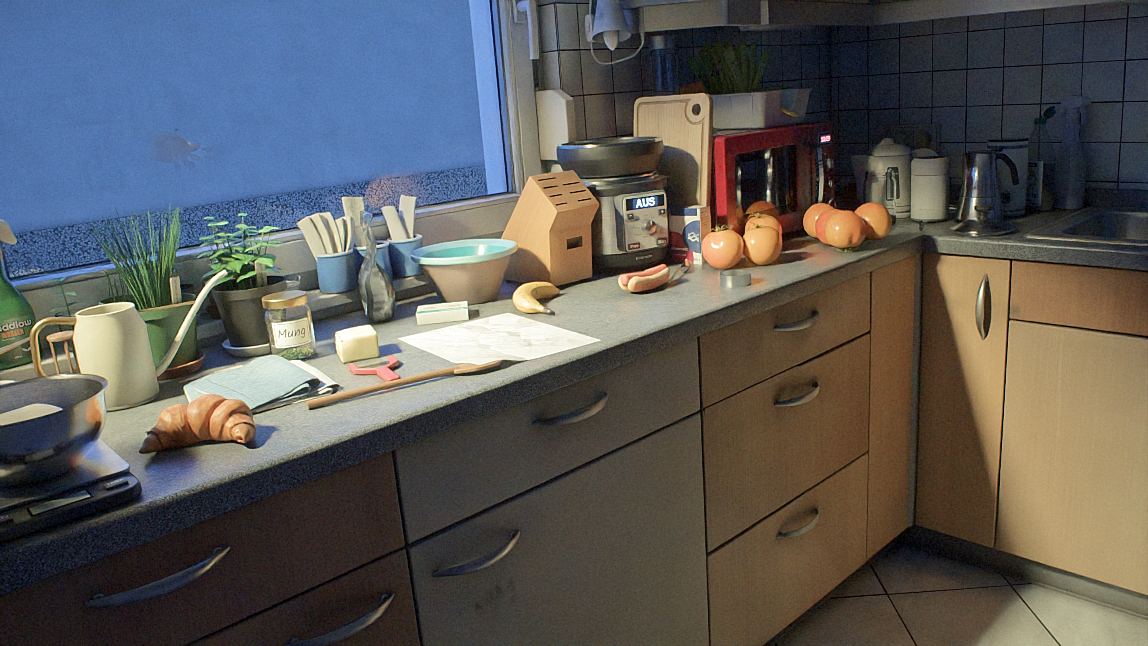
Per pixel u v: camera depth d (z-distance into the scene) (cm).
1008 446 199.9
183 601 93.9
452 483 117.7
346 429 105.5
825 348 180.6
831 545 194.5
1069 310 183.3
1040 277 186.1
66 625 85.7
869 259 184.7
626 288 162.9
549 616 134.3
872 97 264.5
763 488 171.5
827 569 194.8
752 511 169.9
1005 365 196.7
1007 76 234.6
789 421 174.7
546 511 130.8
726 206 191.2
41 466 87.2
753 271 176.0
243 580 98.5
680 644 159.5
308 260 166.4
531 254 174.3
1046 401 191.2
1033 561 208.6
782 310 167.5
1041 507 197.3
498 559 121.0
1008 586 210.0
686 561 157.1
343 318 163.1
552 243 169.9
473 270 160.8
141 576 90.4
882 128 264.5
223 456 99.7
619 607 145.8
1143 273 171.1
